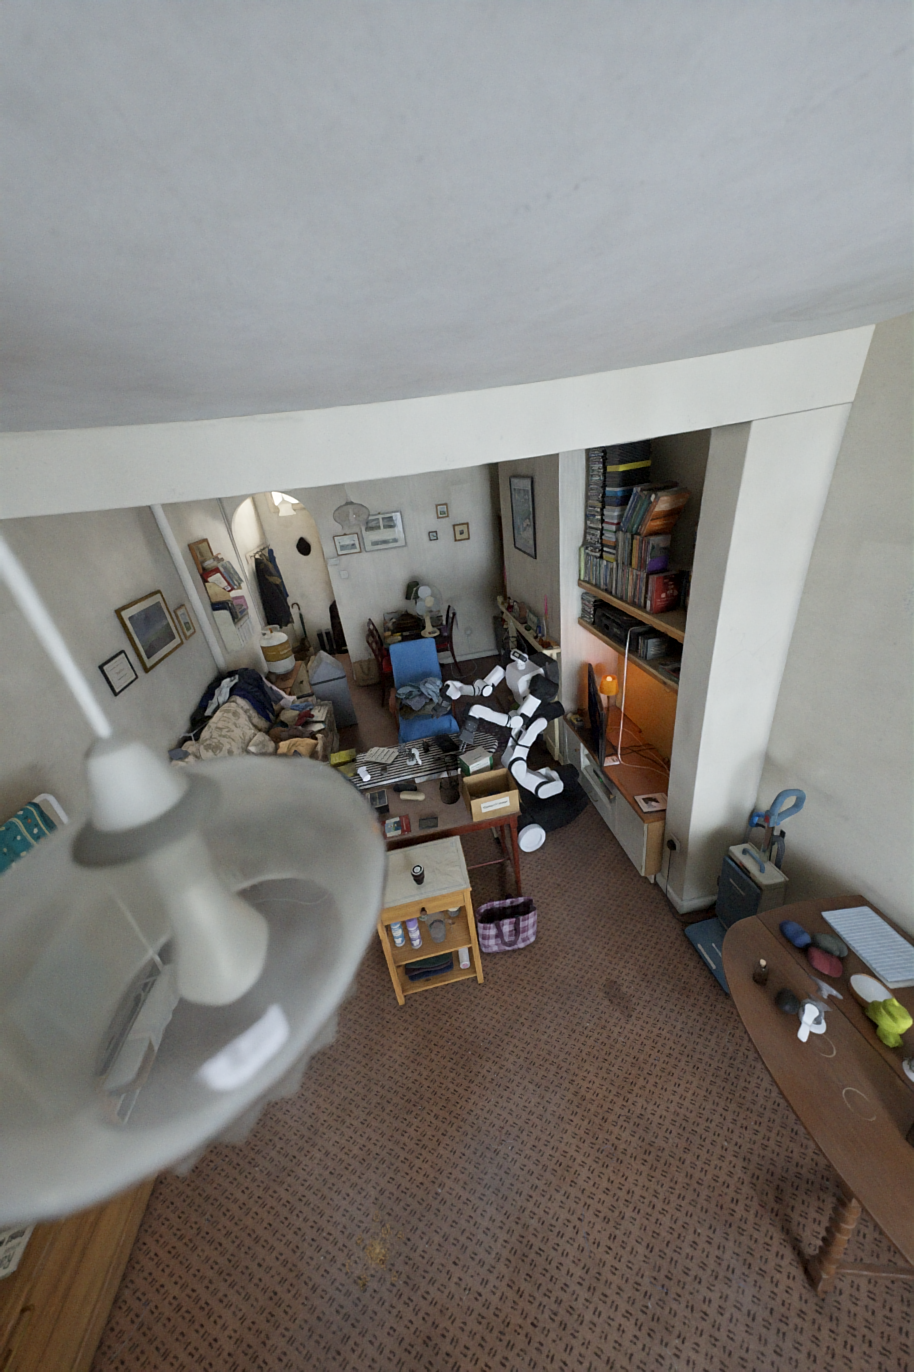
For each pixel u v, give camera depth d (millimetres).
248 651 4939
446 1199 1761
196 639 3975
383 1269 1653
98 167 310
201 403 1061
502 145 330
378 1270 1652
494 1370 1481
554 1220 1692
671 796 2454
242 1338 1592
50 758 2284
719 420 1516
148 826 237
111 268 431
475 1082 2035
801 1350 1471
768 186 461
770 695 2052
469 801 2382
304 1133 1971
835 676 1786
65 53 240
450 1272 1628
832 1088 1360
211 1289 1682
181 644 3669
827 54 316
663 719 3030
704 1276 1576
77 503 1309
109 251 404
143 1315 1668
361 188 352
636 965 2379
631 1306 1542
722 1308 1529
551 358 1068
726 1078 1969
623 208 443
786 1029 1481
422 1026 2245
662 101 320
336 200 363
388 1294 1611
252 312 557
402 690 4299
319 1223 1759
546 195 398
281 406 1210
